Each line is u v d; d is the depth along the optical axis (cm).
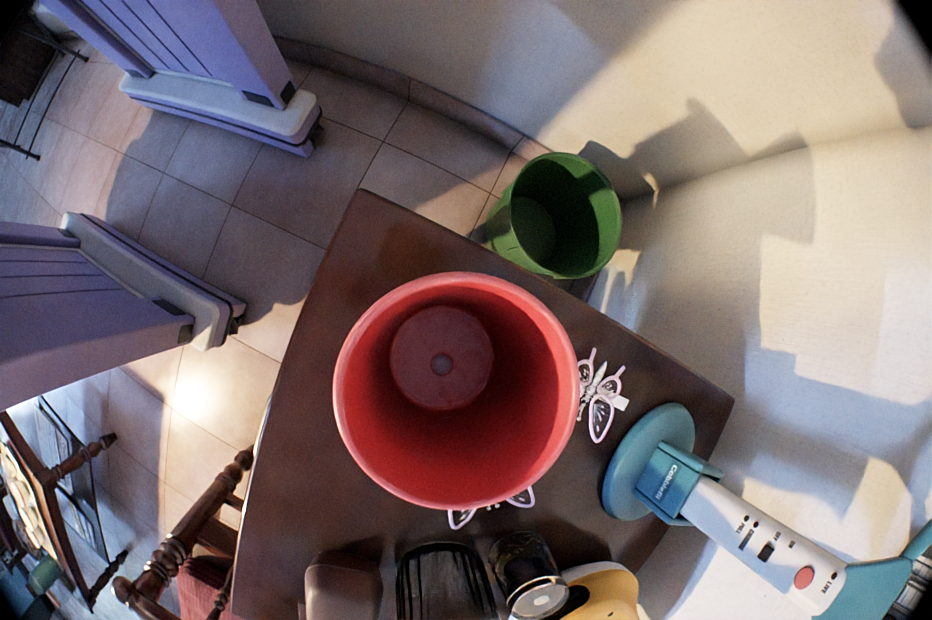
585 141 64.4
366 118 75.4
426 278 12.9
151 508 71.0
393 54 59.3
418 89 69.7
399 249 22.1
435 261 22.6
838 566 5.8
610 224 63.5
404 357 21.9
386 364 21.3
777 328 29.3
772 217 33.7
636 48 33.9
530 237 85.1
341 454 22.6
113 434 65.8
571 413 14.7
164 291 52.3
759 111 29.3
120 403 67.4
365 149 76.3
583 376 25.3
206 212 69.9
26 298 18.4
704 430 28.9
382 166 77.5
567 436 14.7
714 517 17.0
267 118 53.2
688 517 19.4
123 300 39.6
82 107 49.8
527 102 60.5
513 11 37.4
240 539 21.6
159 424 71.1
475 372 22.8
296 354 21.5
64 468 37.7
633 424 26.8
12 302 14.6
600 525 27.5
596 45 37.4
